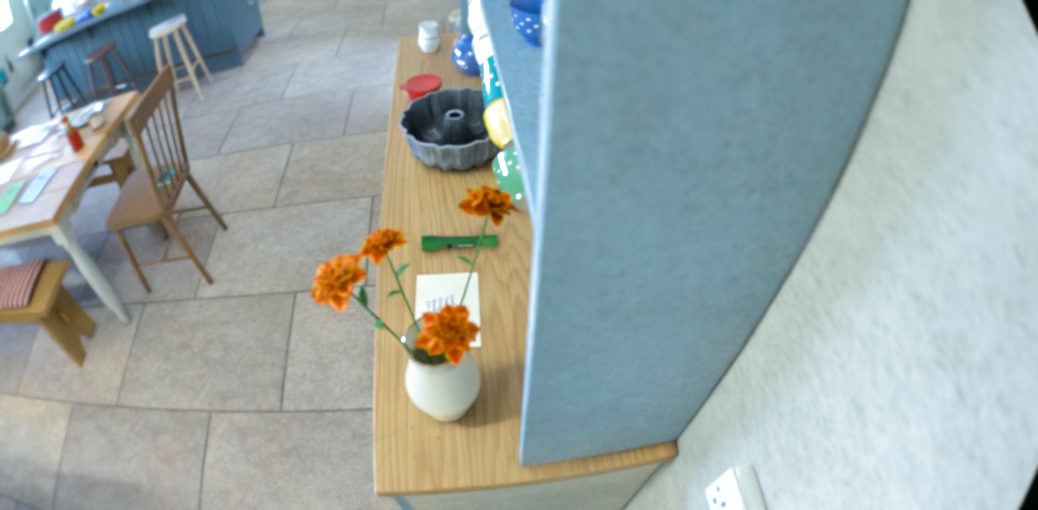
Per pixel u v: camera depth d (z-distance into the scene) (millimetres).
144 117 1457
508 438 746
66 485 1304
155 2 2892
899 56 249
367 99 3058
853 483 320
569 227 347
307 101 3080
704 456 636
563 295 404
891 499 269
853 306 339
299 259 2158
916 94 242
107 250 2194
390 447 732
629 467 722
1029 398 152
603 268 385
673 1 230
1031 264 158
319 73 3346
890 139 278
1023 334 163
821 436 376
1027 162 155
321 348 1854
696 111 285
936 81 220
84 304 1939
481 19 1012
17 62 3691
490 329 882
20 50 3702
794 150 315
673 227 360
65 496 1269
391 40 3673
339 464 1544
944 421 227
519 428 758
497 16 793
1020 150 159
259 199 2434
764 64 261
